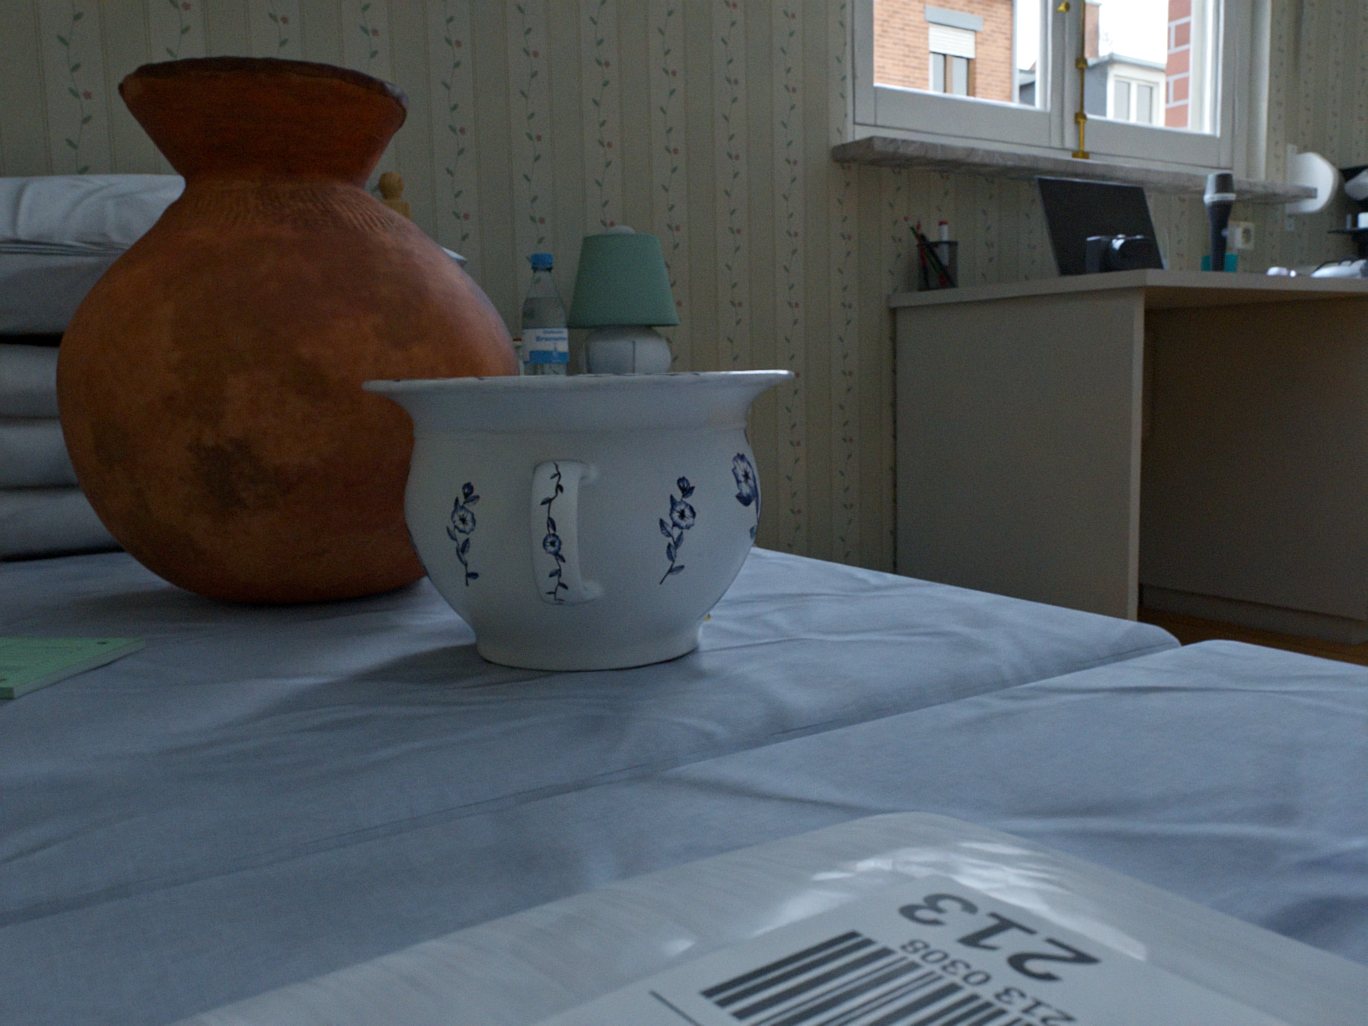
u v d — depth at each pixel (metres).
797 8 2.147
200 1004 0.284
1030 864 0.254
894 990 0.190
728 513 0.581
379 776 0.441
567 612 0.565
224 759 0.464
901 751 0.457
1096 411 1.937
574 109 1.924
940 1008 0.184
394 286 0.722
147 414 0.678
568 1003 0.188
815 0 2.167
